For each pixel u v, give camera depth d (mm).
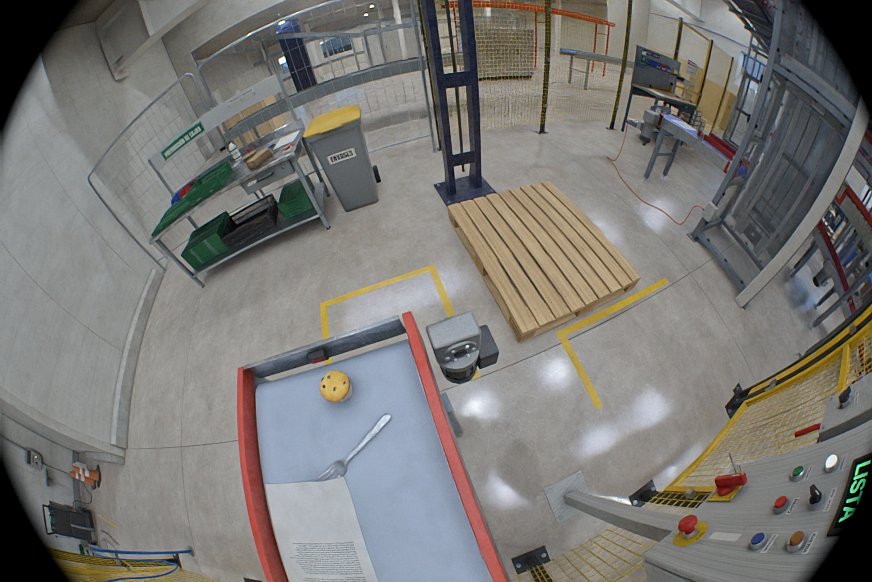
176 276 2432
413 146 3090
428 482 402
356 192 2260
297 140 1745
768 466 142
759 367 993
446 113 1685
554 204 1928
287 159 1629
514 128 3184
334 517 367
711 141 1251
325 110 5391
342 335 537
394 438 455
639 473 949
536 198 1987
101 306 1326
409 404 491
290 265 2113
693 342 1276
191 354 1706
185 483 1047
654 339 1356
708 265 1587
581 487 986
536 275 1567
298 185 2213
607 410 1192
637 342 1371
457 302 1703
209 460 1182
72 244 865
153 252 2396
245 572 728
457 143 3004
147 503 838
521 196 2017
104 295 1394
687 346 1274
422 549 327
